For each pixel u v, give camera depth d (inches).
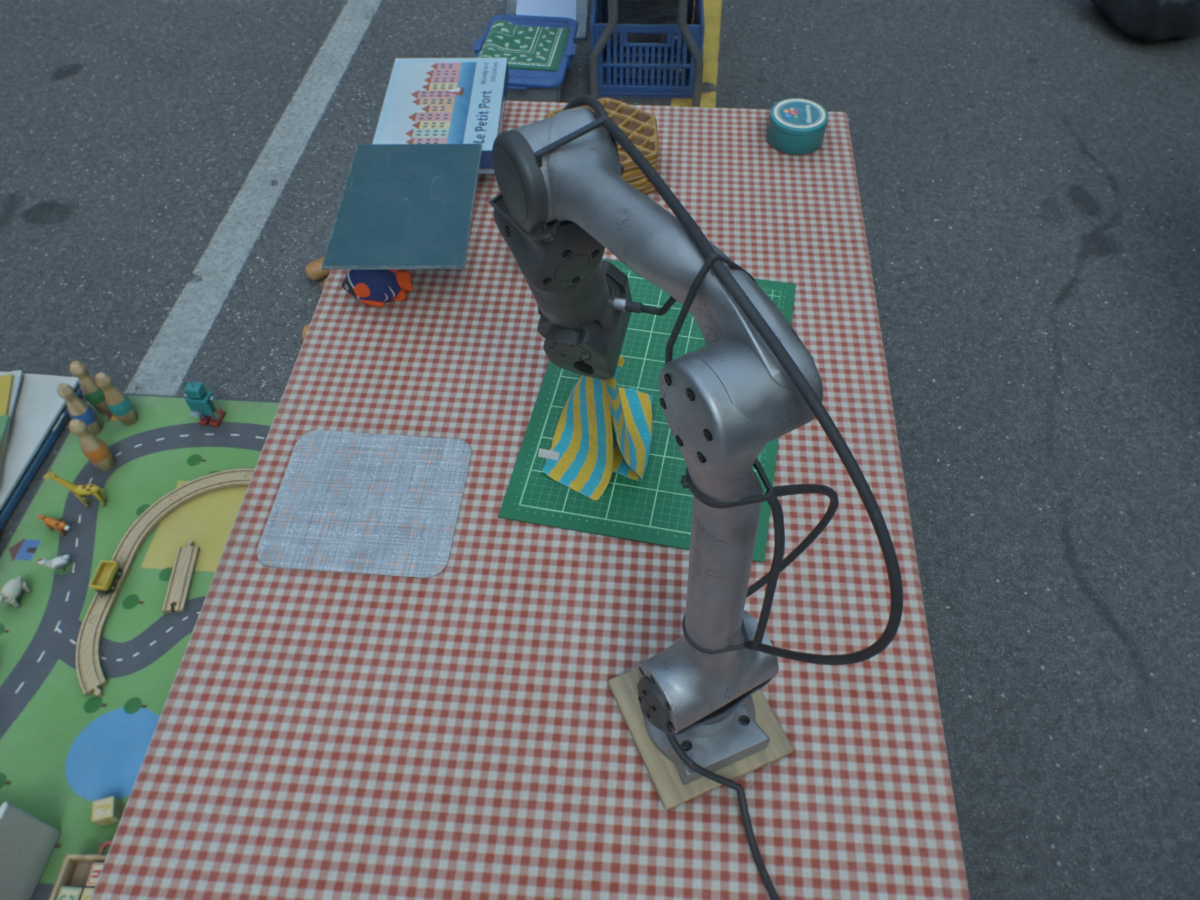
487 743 33.89
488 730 34.19
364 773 33.26
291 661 35.96
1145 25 115.19
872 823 32.05
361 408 43.93
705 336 21.06
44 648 67.73
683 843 31.69
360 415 43.66
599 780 33.04
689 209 53.04
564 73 105.94
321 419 43.53
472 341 46.63
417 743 33.93
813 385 19.55
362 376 45.20
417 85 55.08
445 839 31.83
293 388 44.76
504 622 36.93
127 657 67.24
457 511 40.15
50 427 79.14
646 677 30.20
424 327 47.27
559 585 37.94
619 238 20.92
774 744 33.45
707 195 53.81
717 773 32.82
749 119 58.57
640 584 37.94
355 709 34.75
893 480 41.11
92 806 60.72
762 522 39.63
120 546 72.63
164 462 78.25
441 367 45.54
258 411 81.67
